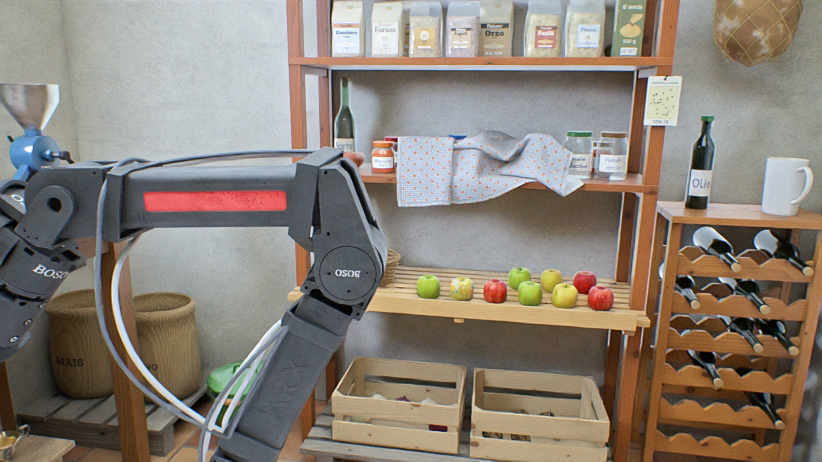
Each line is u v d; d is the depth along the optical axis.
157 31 2.130
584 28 1.628
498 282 1.789
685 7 1.807
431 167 1.754
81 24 2.176
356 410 1.893
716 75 1.836
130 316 1.770
